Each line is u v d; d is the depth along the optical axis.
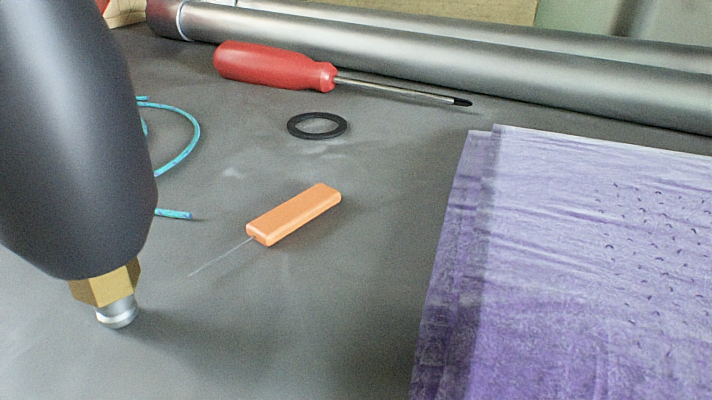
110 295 0.134
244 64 0.335
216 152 0.252
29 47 0.090
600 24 0.396
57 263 0.114
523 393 0.116
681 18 0.368
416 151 0.257
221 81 0.351
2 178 0.099
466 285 0.147
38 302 0.156
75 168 0.103
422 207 0.209
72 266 0.116
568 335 0.128
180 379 0.132
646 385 0.117
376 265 0.175
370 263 0.176
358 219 0.200
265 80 0.336
